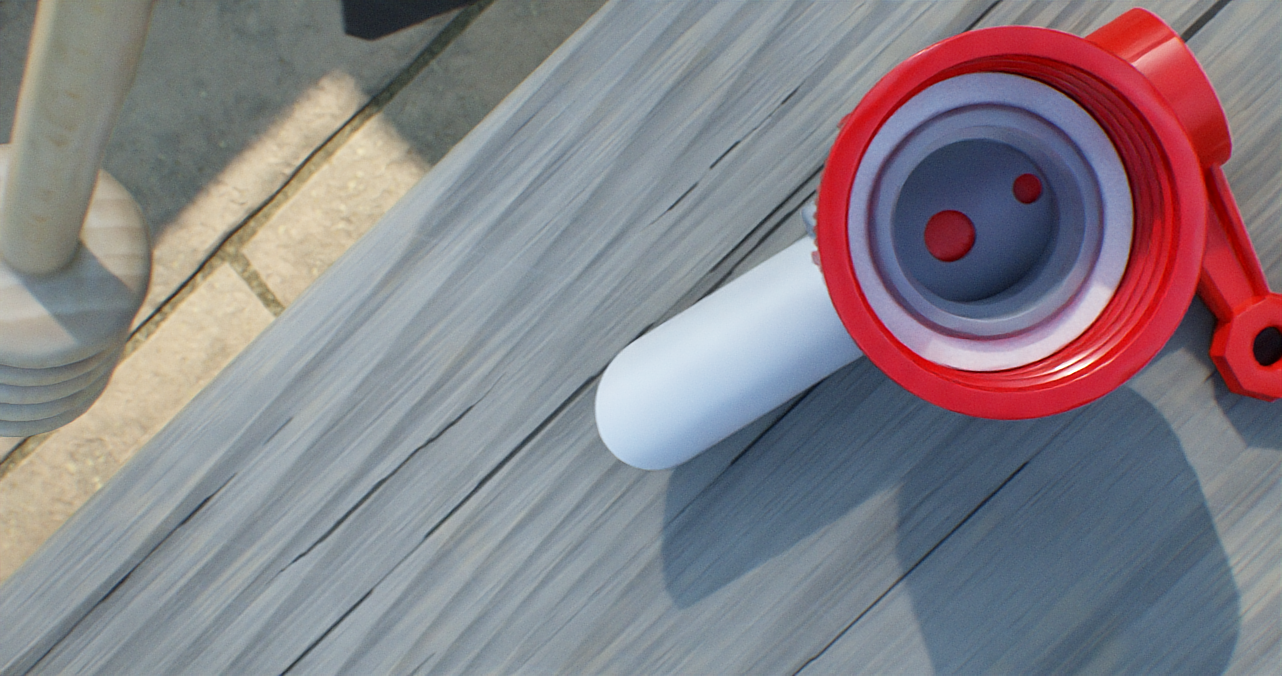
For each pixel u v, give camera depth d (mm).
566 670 305
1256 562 290
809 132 307
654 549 305
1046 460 296
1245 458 291
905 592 298
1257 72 297
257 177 1221
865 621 298
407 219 317
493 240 314
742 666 300
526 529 308
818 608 299
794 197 307
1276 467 291
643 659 303
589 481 307
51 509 1221
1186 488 292
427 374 313
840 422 302
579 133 313
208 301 1219
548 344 311
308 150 1218
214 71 1233
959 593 296
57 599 320
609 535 306
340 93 1218
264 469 316
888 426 301
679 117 311
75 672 318
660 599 304
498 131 316
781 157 308
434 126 1205
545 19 1200
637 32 314
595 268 311
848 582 299
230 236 1225
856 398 302
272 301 1216
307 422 316
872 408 301
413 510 311
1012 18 304
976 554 296
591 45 315
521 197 314
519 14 1204
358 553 312
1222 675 289
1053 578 294
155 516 318
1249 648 289
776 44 310
